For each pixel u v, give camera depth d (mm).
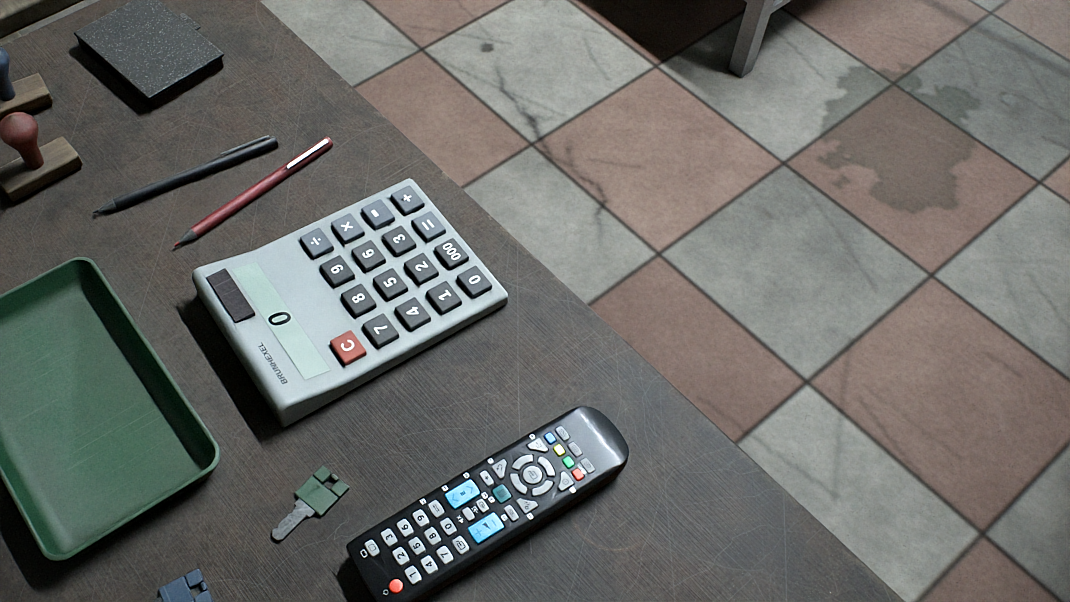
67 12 1970
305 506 626
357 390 675
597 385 680
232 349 691
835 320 1603
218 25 869
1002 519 1422
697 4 2014
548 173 1762
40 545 590
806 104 1866
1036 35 1981
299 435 656
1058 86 1903
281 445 651
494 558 612
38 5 887
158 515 624
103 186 768
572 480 619
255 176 776
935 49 1954
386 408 667
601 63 1916
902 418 1508
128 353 683
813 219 1716
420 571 587
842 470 1460
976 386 1541
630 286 1632
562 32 1962
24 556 608
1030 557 1392
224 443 652
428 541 597
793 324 1597
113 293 688
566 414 645
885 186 1759
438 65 1906
